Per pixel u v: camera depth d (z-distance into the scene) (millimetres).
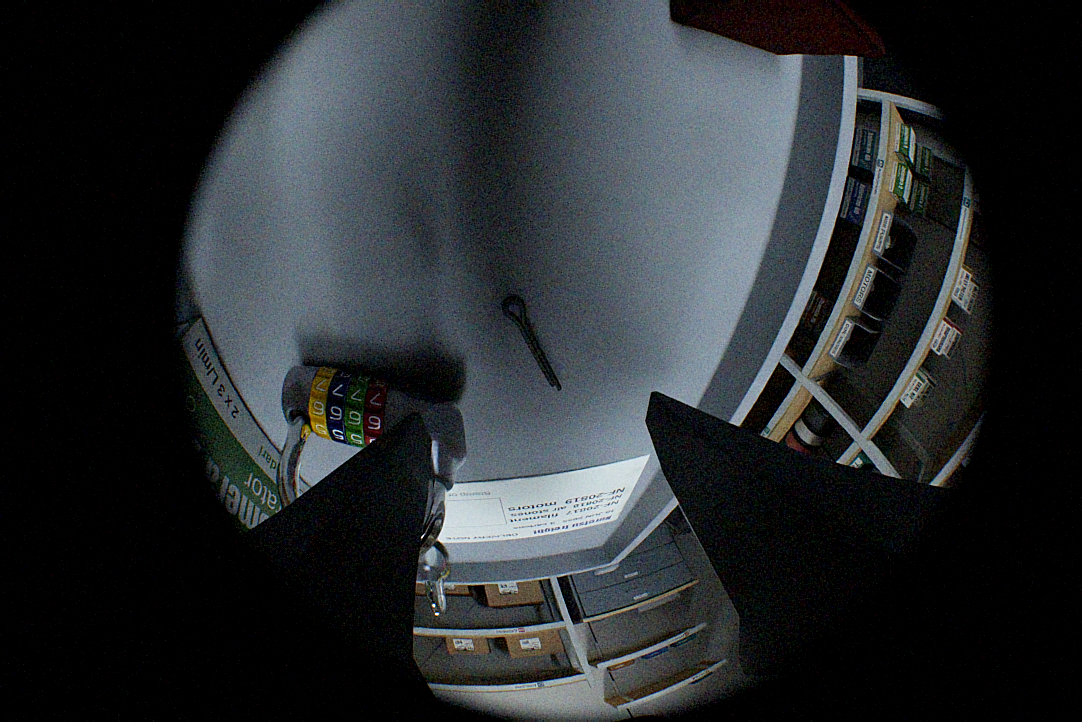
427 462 58
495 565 220
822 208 83
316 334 76
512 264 88
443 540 172
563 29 55
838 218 1113
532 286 94
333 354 82
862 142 738
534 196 80
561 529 201
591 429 138
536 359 104
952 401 480
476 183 73
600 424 138
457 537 172
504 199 78
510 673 750
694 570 1584
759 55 68
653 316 114
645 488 196
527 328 96
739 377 127
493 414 116
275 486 77
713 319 125
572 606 1134
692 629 960
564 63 61
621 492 187
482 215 78
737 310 127
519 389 113
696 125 80
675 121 78
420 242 76
